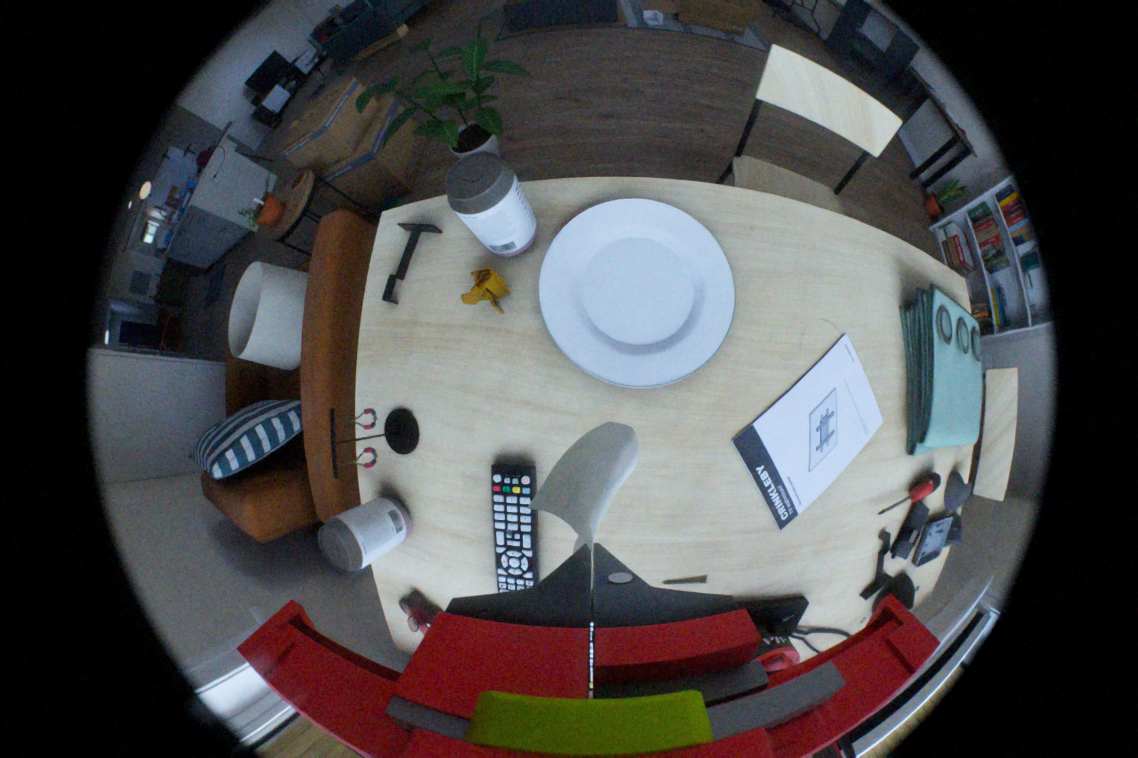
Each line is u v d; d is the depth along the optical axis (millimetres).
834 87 238
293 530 493
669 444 302
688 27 1046
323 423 552
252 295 628
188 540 270
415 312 346
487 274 301
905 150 790
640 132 1072
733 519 289
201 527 374
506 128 1159
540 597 69
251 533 357
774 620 256
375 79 1397
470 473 329
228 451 374
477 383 331
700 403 300
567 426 317
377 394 350
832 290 279
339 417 585
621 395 311
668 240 300
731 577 285
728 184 1016
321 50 1198
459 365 335
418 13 1506
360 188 1061
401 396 345
